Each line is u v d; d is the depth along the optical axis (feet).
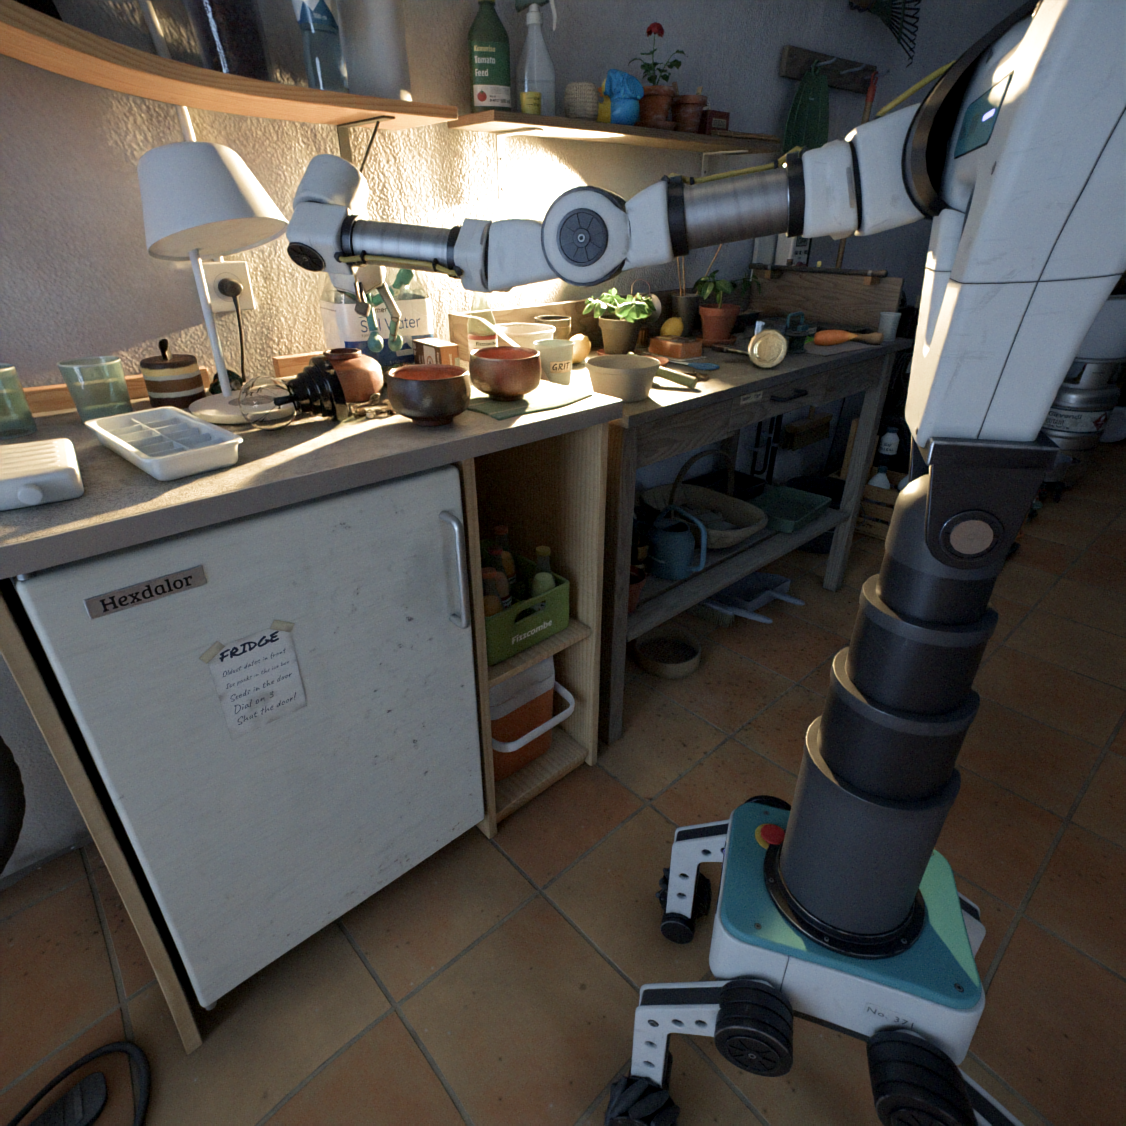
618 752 5.374
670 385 4.715
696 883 3.742
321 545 2.935
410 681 3.577
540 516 4.667
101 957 3.935
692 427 4.730
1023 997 3.750
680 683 6.169
